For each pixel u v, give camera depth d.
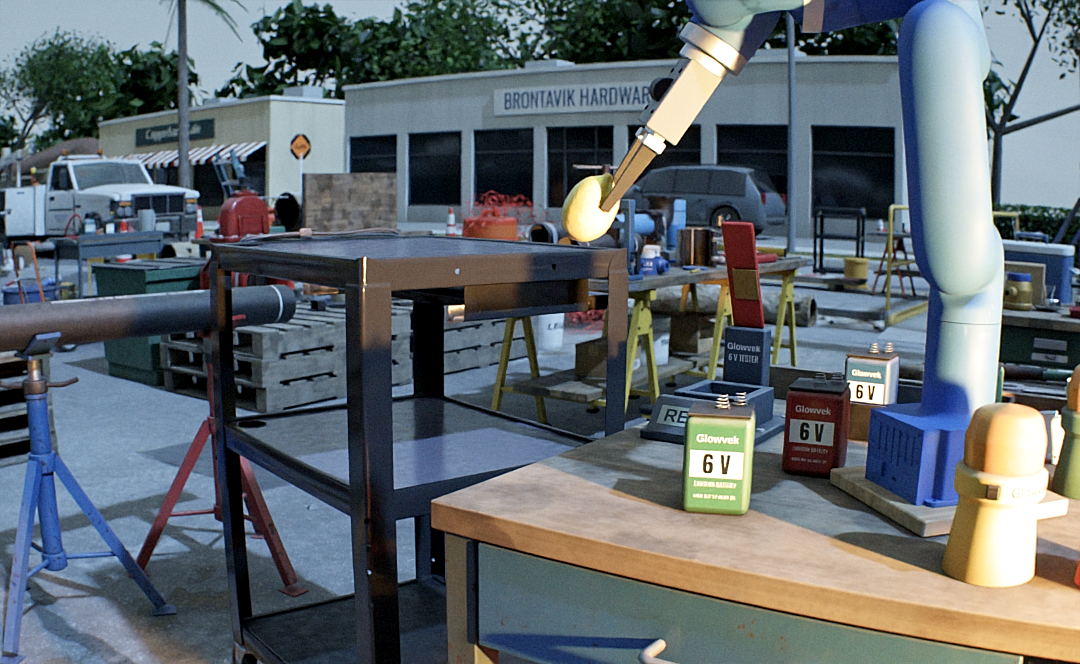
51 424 4.194
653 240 5.399
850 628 0.750
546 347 7.415
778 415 1.318
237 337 5.549
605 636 0.893
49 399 4.182
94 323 2.513
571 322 8.678
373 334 1.568
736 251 1.279
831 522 0.910
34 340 2.331
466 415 2.237
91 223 8.515
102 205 17.383
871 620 0.732
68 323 2.444
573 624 0.913
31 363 2.407
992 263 0.821
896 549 0.828
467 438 2.029
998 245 0.854
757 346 1.304
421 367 2.437
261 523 2.893
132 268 5.800
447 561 1.002
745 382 1.321
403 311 6.033
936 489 0.894
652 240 5.403
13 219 18.278
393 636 1.664
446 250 1.860
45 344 2.377
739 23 0.979
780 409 1.412
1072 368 2.908
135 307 2.628
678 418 1.227
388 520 1.628
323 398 5.538
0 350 2.305
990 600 0.698
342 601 2.344
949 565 0.758
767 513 0.944
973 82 0.783
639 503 0.983
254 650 2.103
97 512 2.539
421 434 2.057
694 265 5.100
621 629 0.882
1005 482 0.712
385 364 1.589
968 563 0.738
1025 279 3.100
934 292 0.932
